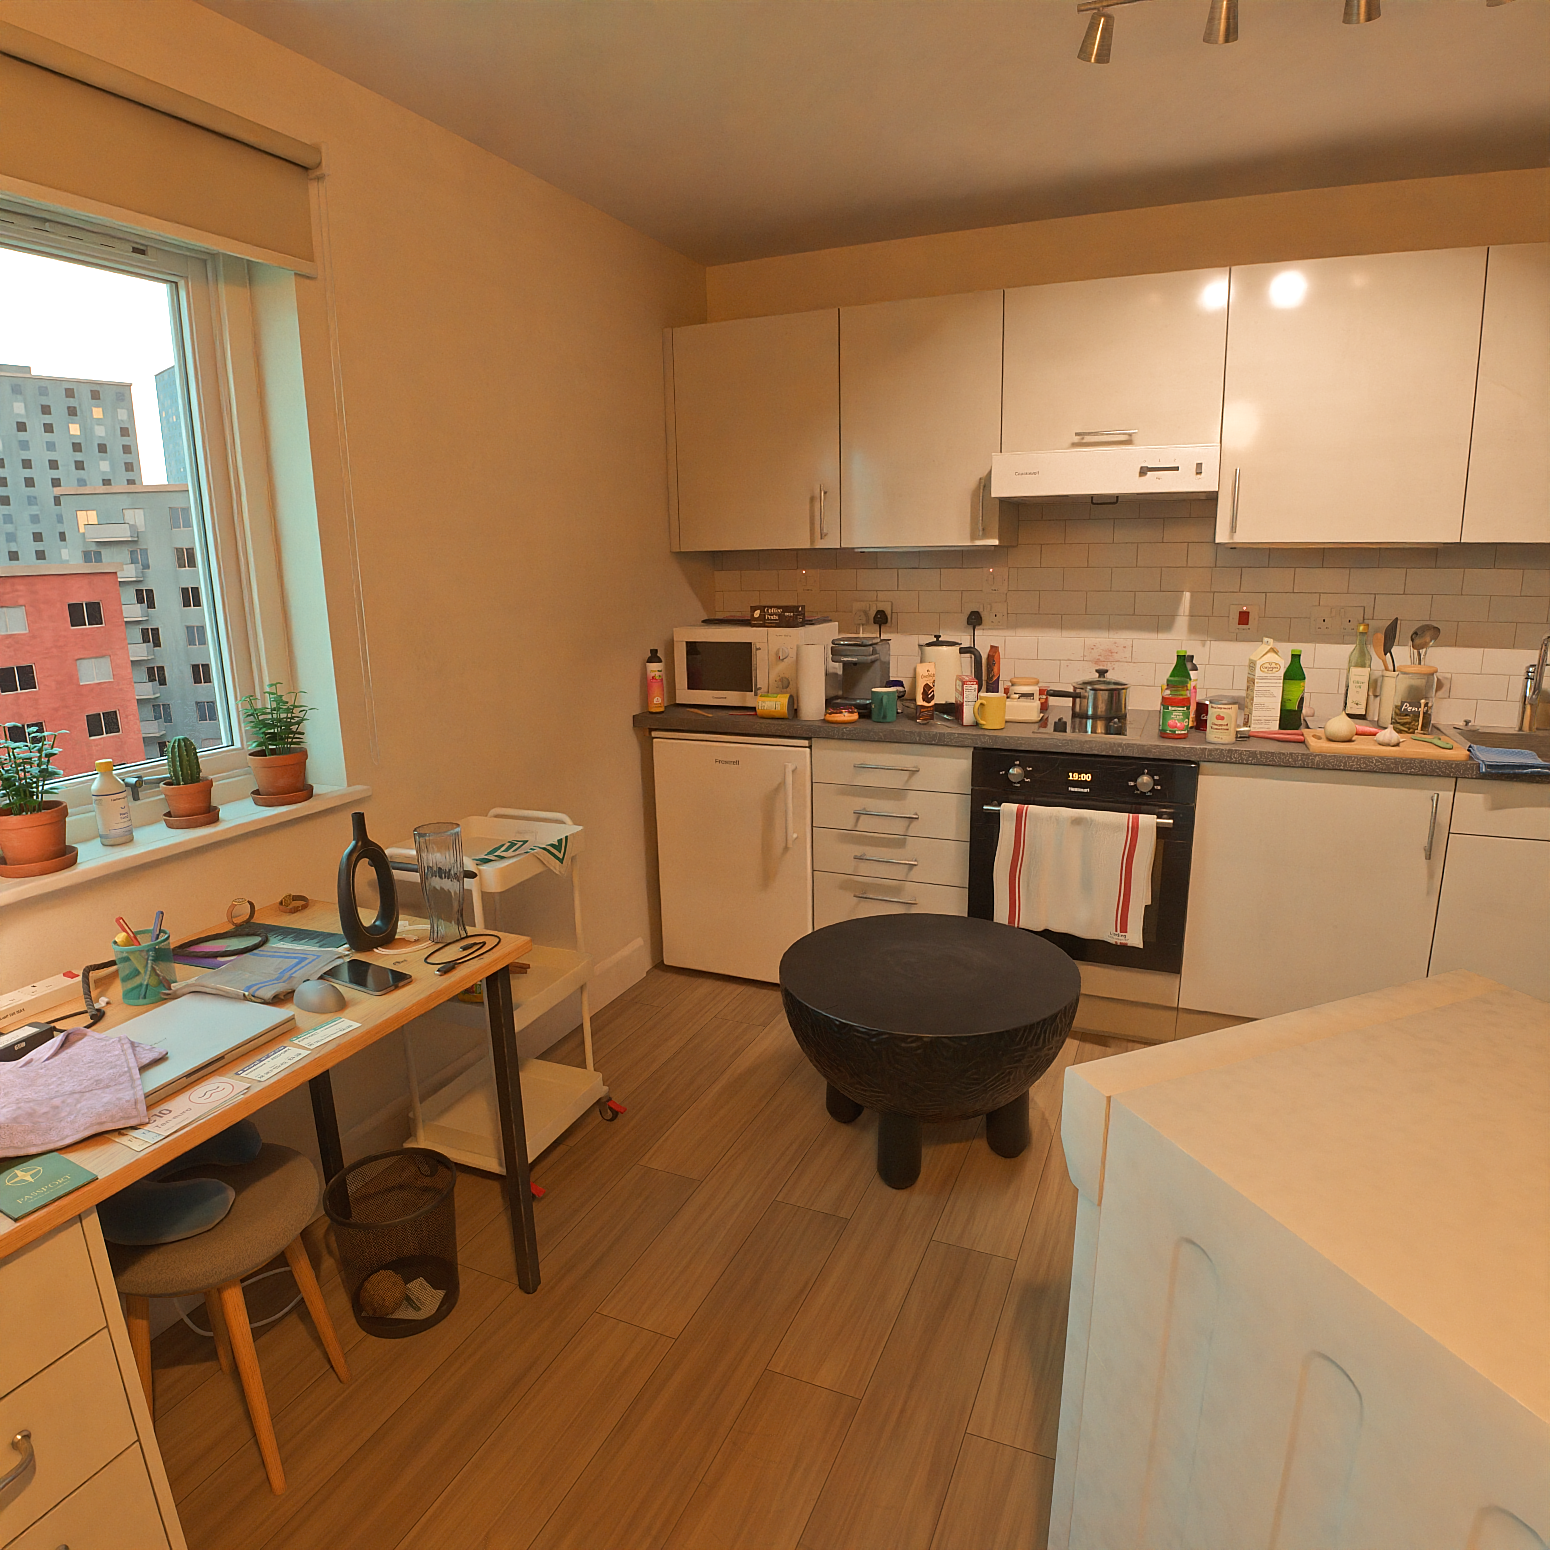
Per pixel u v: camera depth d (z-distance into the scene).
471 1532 1.390
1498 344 2.297
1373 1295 0.675
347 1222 1.686
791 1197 2.169
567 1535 1.387
